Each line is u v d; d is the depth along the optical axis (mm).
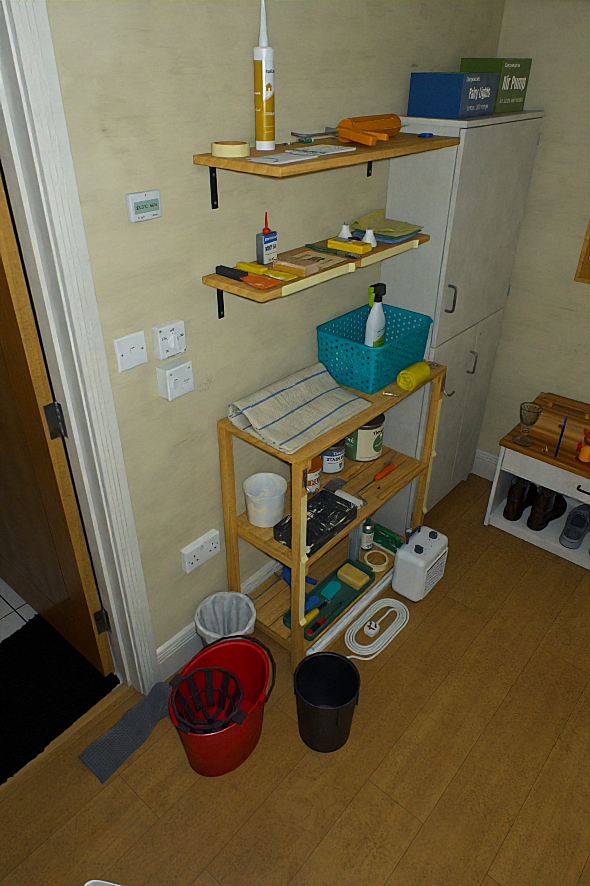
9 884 1583
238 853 1649
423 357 2143
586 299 2471
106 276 1385
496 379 2880
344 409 1841
